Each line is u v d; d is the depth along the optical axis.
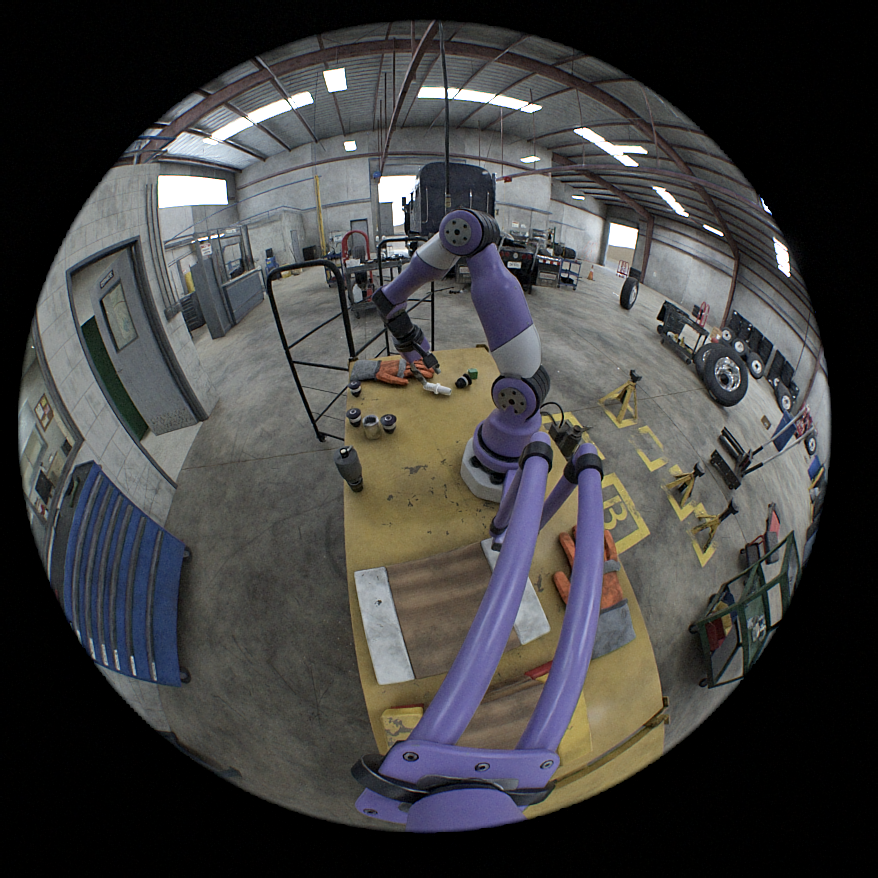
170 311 1.328
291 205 8.606
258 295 5.315
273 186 7.398
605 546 0.346
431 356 0.476
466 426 0.599
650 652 0.181
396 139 7.023
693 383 2.568
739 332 6.027
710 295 7.945
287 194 8.052
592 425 1.910
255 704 0.493
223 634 0.765
